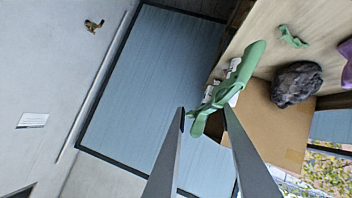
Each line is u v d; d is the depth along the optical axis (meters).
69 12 0.804
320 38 0.308
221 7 1.200
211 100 0.124
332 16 0.257
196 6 1.283
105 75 1.307
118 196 1.210
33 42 0.688
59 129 1.014
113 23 1.175
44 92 0.821
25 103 0.745
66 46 0.855
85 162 1.285
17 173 0.830
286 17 0.289
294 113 0.543
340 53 0.309
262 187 0.076
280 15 0.290
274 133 0.536
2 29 0.573
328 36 0.297
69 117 1.065
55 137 1.003
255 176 0.081
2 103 0.653
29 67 0.708
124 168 1.108
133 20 1.337
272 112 0.550
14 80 0.667
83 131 1.184
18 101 0.712
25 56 0.677
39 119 0.845
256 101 0.563
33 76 0.738
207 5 1.230
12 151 0.764
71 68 0.939
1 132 0.688
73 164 1.291
